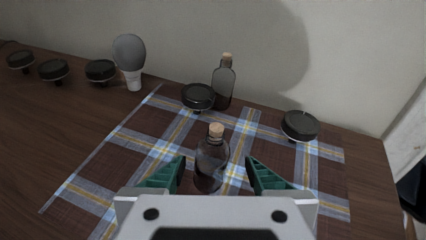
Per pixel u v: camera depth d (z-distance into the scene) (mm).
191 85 369
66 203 246
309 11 320
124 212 108
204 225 78
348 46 332
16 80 420
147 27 432
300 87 406
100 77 383
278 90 426
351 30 315
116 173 283
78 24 482
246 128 368
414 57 301
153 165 298
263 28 361
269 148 339
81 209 243
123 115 368
